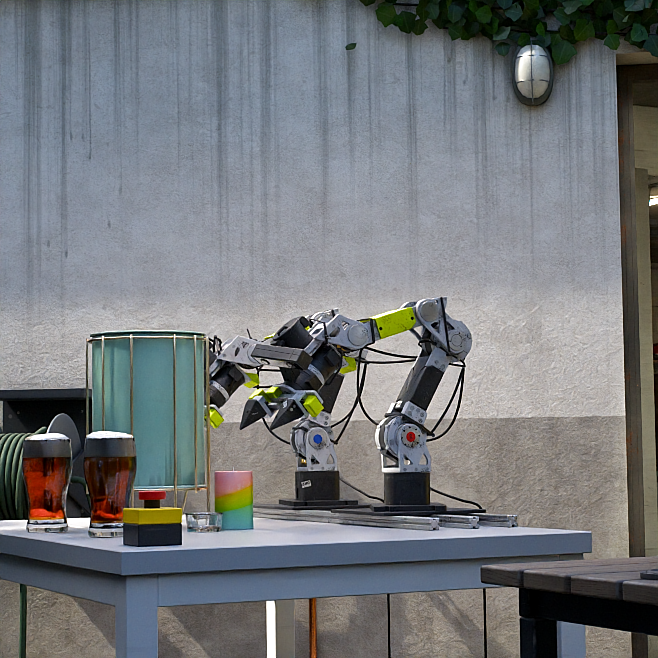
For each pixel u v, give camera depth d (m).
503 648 4.813
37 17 5.169
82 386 5.066
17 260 5.126
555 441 4.829
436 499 4.872
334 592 2.479
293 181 5.004
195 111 5.068
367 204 4.964
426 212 4.934
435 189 4.934
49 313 5.098
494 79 4.928
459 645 4.833
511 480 4.841
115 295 5.069
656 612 1.772
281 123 5.022
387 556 2.510
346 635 4.887
